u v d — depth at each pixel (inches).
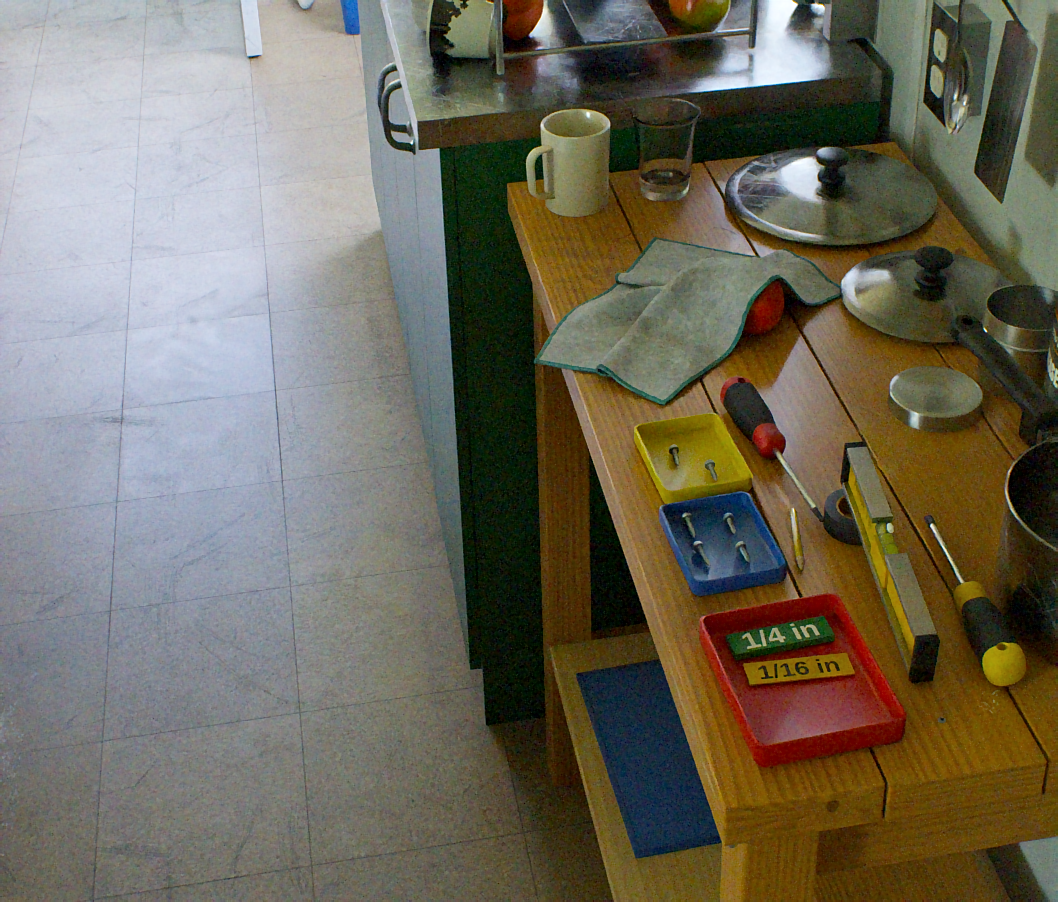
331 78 183.27
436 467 108.86
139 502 121.14
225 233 154.58
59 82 185.05
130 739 101.54
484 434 90.87
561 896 90.65
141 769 99.47
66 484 123.27
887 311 68.78
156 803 97.21
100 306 144.43
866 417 63.71
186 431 128.36
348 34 193.61
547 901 90.41
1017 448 61.73
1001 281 70.77
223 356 137.05
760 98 83.55
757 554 57.05
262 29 195.84
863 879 76.79
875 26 86.17
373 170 148.00
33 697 104.86
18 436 128.61
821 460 61.55
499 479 92.52
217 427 128.65
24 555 116.57
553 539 88.06
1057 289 68.93
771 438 61.14
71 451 126.71
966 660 52.61
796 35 88.31
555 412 84.09
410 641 107.87
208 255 151.24
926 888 76.25
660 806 81.54
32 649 108.54
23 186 164.11
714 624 53.61
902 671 52.31
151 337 139.91
